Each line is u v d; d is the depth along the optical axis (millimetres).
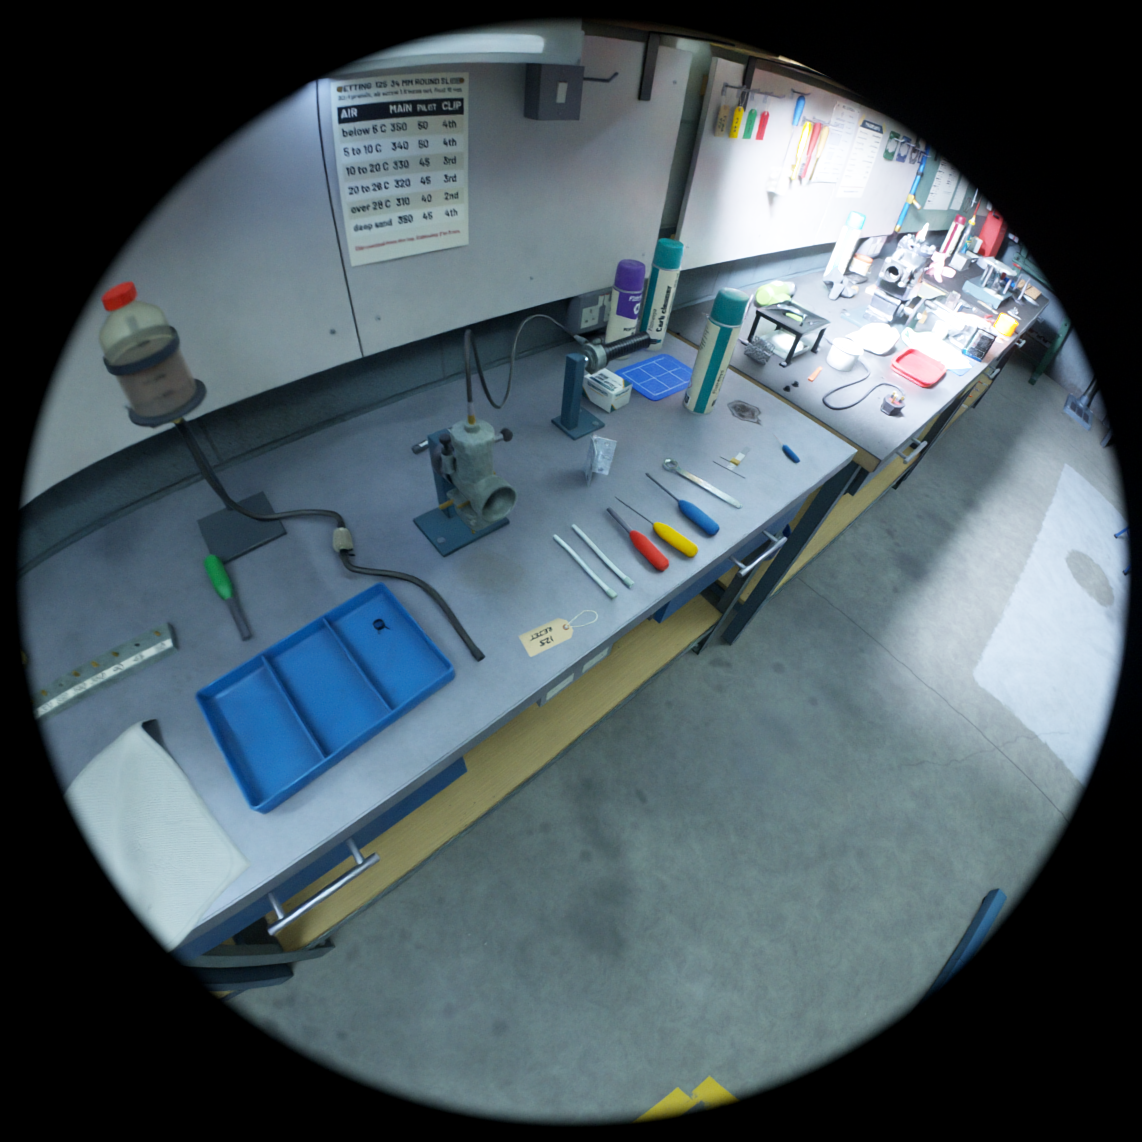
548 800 1344
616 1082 943
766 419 1006
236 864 442
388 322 787
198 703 512
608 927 1162
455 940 1113
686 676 1620
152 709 526
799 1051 987
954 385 1238
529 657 622
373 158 593
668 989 1083
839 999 1069
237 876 436
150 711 524
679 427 956
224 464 785
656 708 1541
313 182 568
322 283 672
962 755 1515
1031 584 2053
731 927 1179
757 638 1737
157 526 691
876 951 1145
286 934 907
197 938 460
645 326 1092
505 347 1033
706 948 1145
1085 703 1670
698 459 900
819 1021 1035
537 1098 906
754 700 1588
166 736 510
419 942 1100
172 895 411
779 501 851
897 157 1434
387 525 734
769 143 1043
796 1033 1018
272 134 488
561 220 863
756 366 1144
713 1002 1067
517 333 818
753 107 916
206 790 482
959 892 1239
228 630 601
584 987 1074
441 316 845
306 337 711
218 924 429
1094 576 2152
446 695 581
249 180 513
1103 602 2043
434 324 847
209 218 513
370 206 638
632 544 756
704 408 977
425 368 937
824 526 1811
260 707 543
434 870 1206
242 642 593
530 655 623
